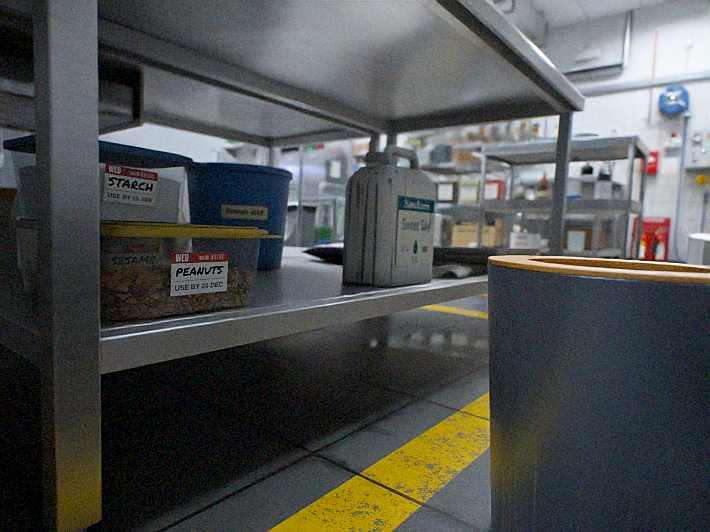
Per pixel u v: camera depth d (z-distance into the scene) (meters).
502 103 1.604
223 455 0.652
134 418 0.762
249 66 1.330
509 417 0.428
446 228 4.494
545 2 5.633
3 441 0.667
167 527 0.494
